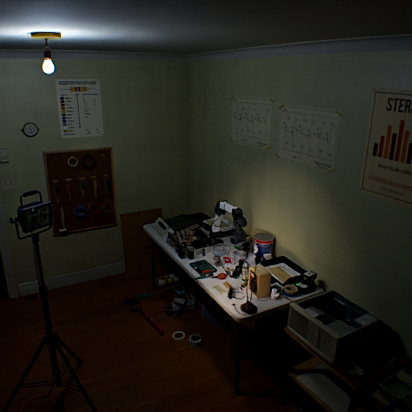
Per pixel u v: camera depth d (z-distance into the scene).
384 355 2.193
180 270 4.530
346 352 2.184
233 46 2.990
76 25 1.832
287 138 2.920
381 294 2.357
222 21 1.698
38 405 2.598
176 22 1.745
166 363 3.051
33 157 3.654
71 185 3.841
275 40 2.484
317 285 2.799
